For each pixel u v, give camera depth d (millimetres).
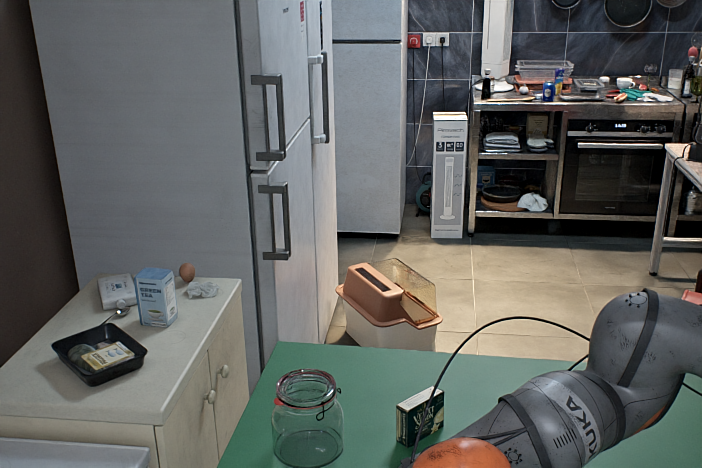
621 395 1103
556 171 4627
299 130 2656
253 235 2273
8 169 2075
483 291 4020
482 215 4664
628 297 1117
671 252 4463
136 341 1670
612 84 4808
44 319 2289
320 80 3085
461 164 4527
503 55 4634
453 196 4608
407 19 4766
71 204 2301
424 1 4778
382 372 1755
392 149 4467
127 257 2349
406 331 3304
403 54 4461
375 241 4697
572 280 4128
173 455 1579
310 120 2909
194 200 2243
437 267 4315
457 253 4497
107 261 2363
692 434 1525
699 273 2483
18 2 2098
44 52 2125
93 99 2161
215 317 1850
